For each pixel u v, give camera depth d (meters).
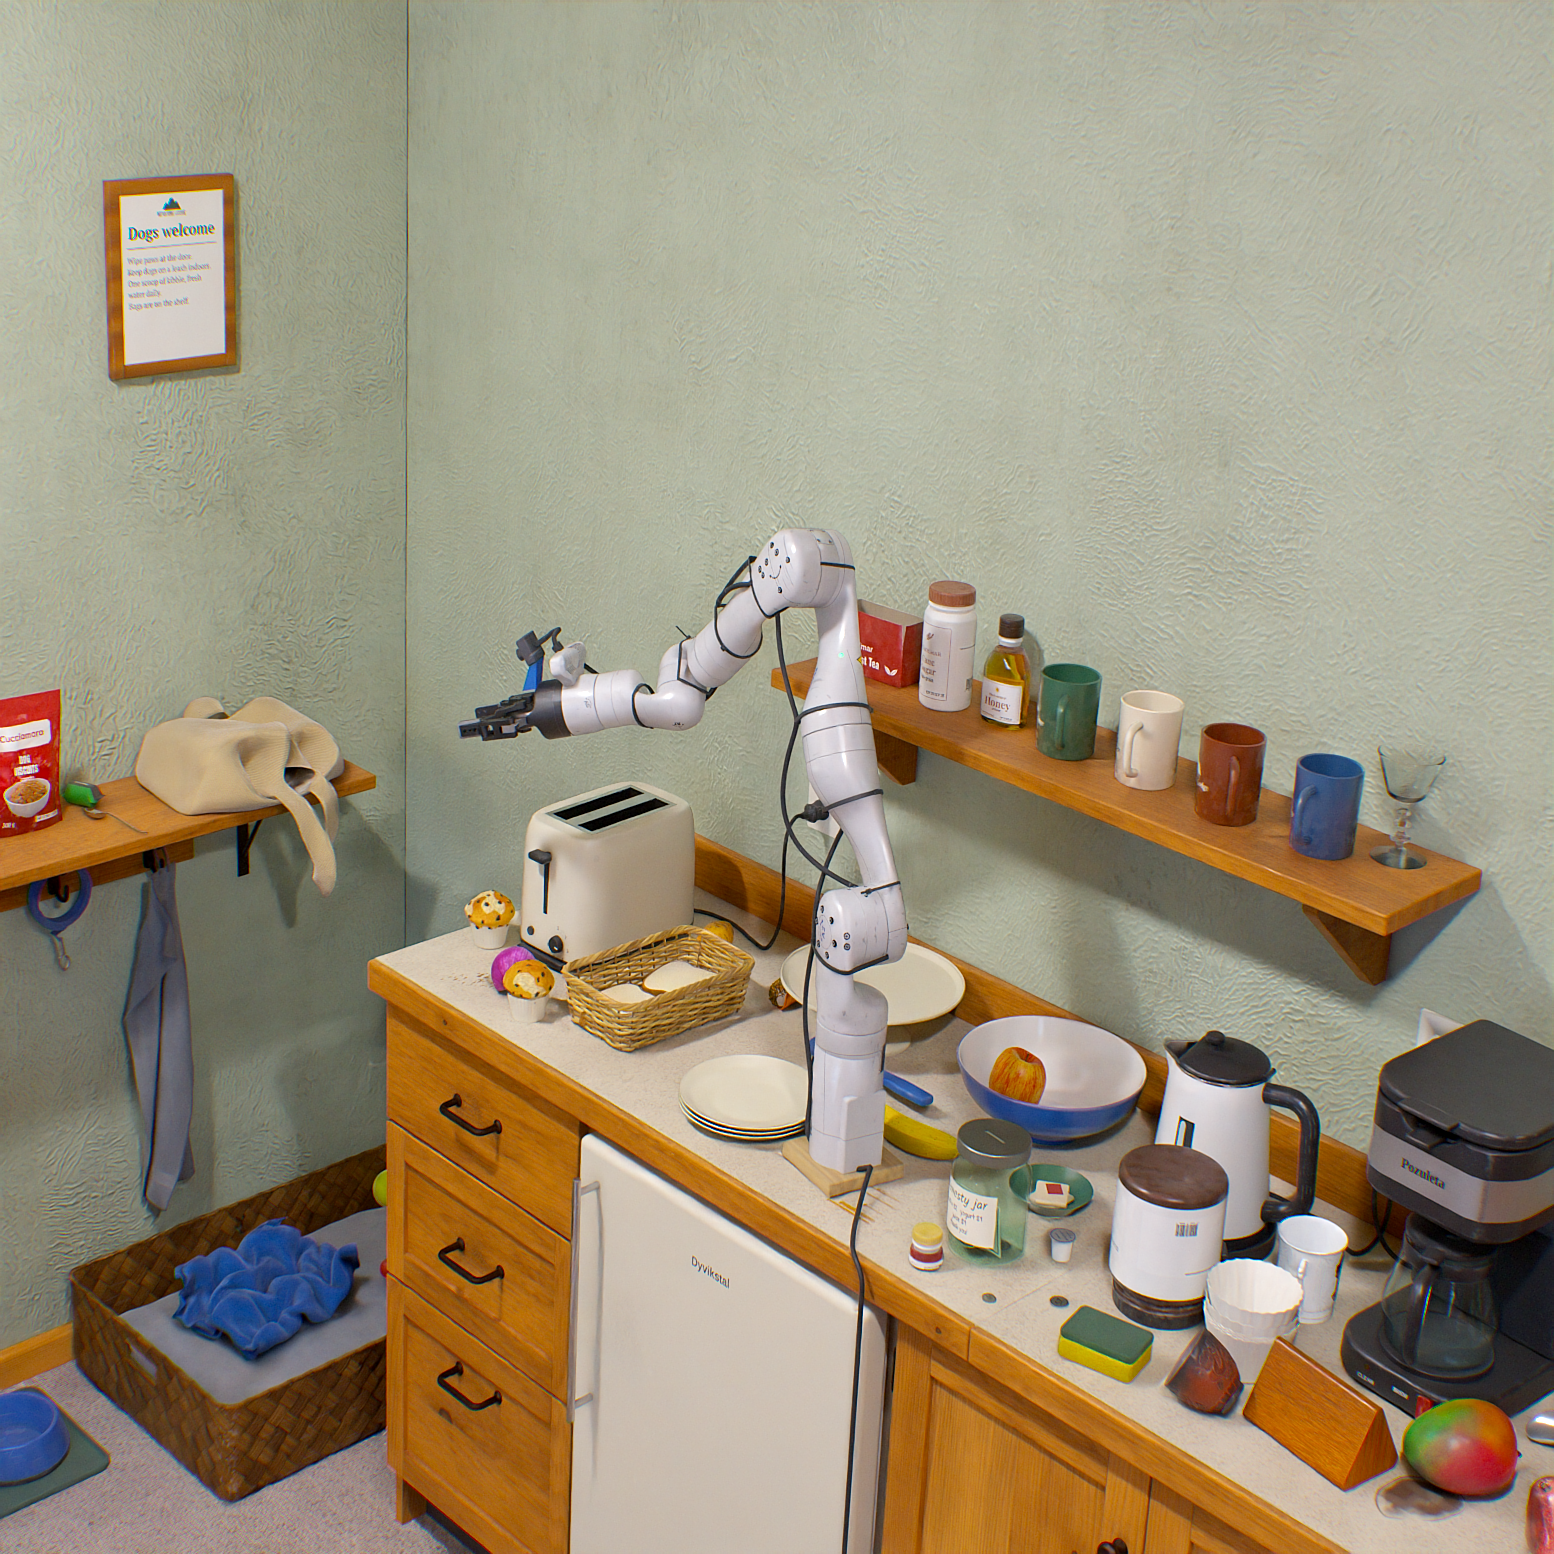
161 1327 4.240
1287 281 2.990
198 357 3.999
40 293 3.792
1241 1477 2.631
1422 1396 2.720
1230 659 3.154
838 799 3.078
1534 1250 2.776
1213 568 3.147
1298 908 3.147
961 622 3.297
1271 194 2.985
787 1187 3.128
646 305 3.843
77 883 4.083
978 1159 2.942
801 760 3.773
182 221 3.918
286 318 4.123
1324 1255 2.875
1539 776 2.864
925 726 3.279
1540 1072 2.747
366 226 4.193
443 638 4.395
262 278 4.070
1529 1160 2.621
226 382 4.071
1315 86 2.914
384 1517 3.989
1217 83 3.012
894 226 3.437
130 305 3.890
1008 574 3.400
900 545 3.540
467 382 4.209
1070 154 3.194
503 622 4.258
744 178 3.635
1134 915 3.347
